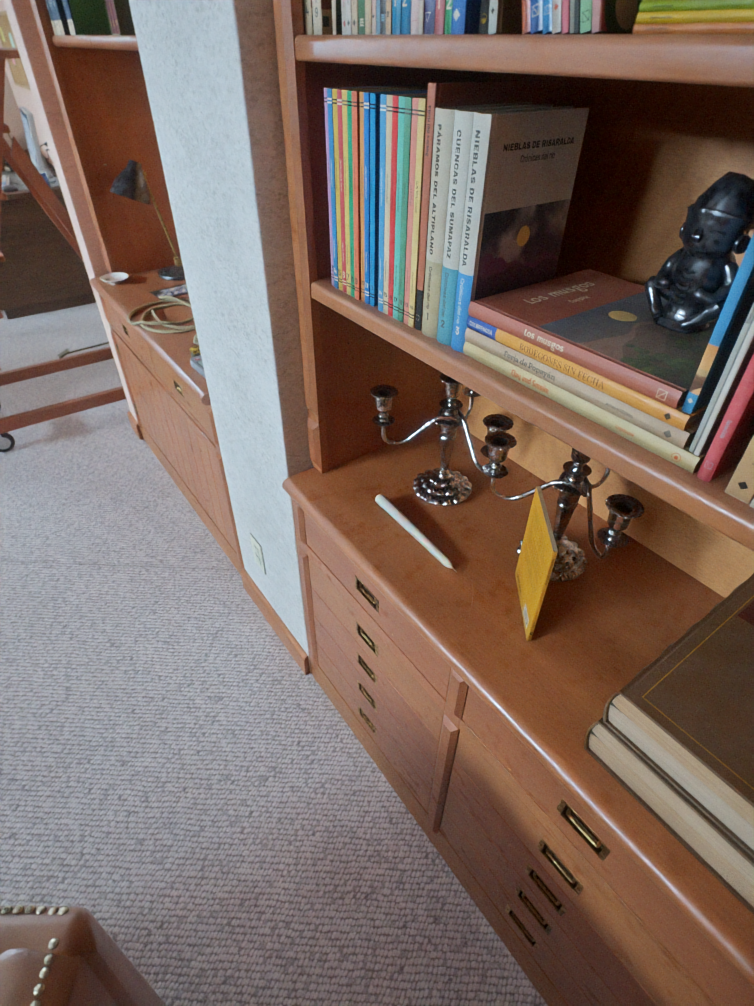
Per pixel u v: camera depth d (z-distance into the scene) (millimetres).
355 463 1260
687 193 781
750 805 572
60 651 1775
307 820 1396
